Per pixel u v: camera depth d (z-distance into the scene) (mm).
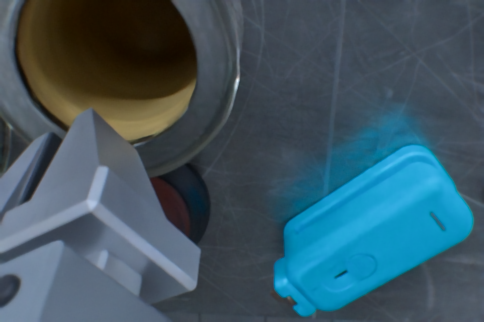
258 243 335
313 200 318
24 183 141
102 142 132
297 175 310
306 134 298
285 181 313
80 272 96
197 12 167
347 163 305
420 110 287
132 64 252
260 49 276
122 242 105
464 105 284
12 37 175
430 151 294
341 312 358
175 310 367
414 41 269
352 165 305
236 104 292
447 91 281
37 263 94
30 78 190
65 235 104
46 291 89
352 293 291
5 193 139
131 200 108
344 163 305
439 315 354
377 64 276
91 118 141
